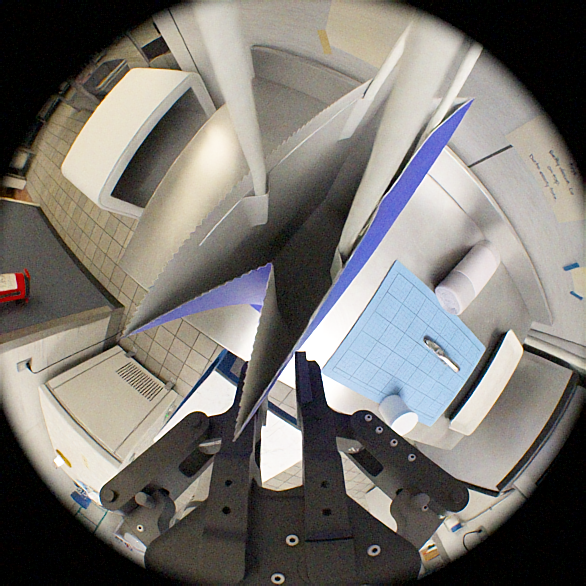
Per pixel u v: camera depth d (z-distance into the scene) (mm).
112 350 1164
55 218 1147
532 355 527
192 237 53
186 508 257
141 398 1030
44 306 627
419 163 83
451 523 541
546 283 303
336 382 437
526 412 416
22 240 663
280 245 277
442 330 425
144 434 823
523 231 283
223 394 465
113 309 1153
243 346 422
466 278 340
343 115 70
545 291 323
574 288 197
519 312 435
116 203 455
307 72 278
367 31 136
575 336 250
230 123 360
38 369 519
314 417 70
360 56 198
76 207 1155
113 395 879
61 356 717
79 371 793
